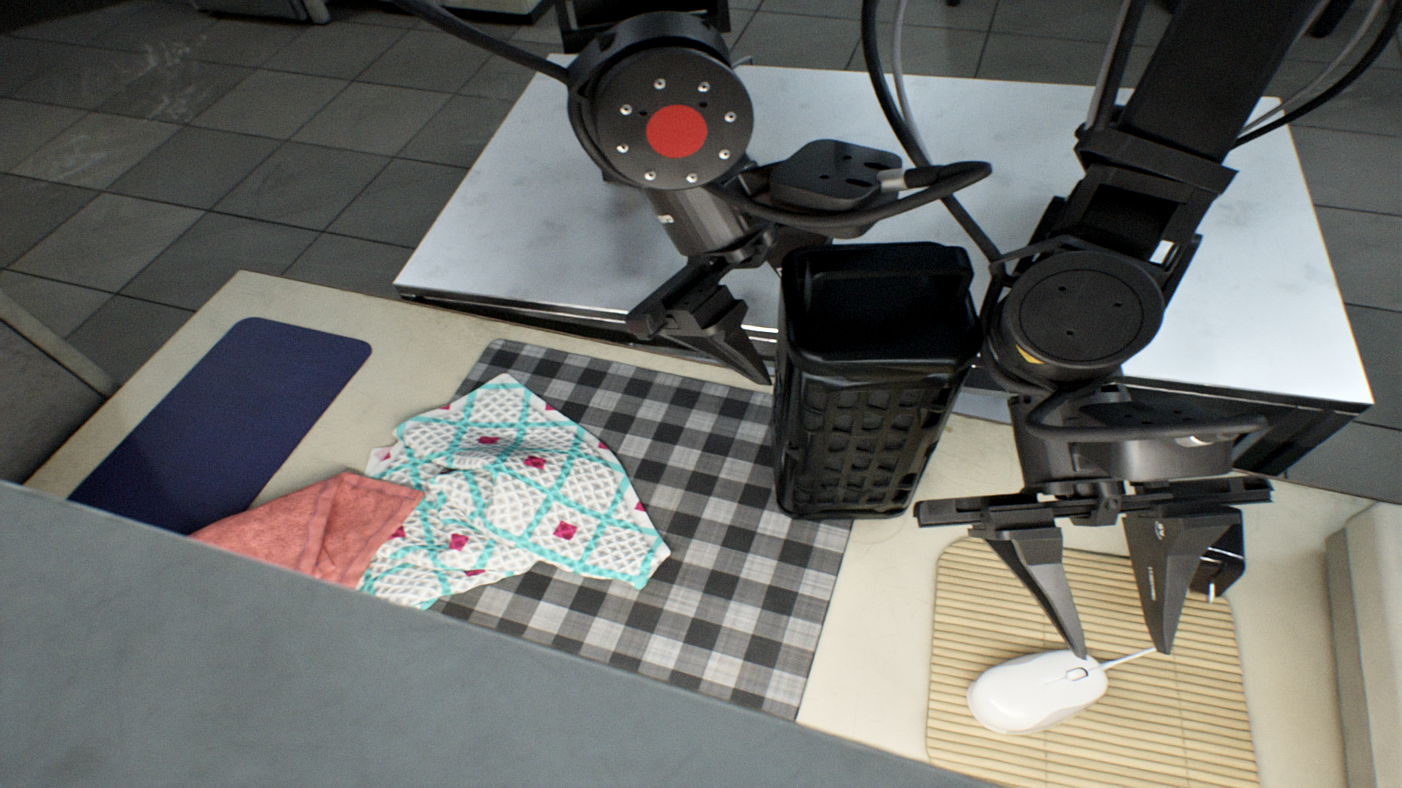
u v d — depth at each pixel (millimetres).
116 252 2005
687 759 149
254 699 161
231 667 166
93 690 165
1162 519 407
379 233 1982
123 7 2853
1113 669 489
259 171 2179
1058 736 467
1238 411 634
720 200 403
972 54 2304
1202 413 345
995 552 444
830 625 521
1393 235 1750
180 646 170
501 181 825
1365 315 1618
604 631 527
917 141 423
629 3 358
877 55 412
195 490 618
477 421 638
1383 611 444
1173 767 453
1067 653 481
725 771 147
